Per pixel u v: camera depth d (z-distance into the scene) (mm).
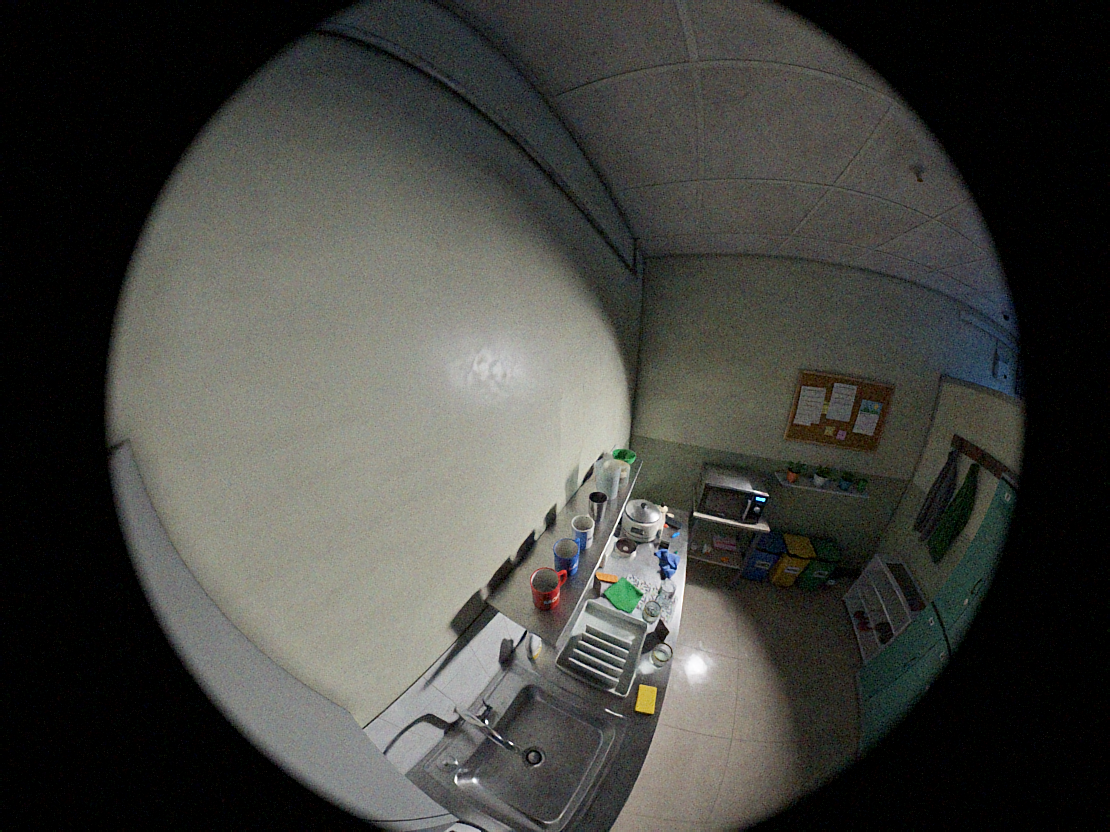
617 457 1392
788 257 1272
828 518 1487
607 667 632
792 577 1499
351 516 269
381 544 311
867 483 1263
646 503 1416
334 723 115
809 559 1394
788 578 1521
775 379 1551
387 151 207
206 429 110
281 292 165
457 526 461
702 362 1801
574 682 621
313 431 222
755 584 1657
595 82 362
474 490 497
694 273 1649
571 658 710
